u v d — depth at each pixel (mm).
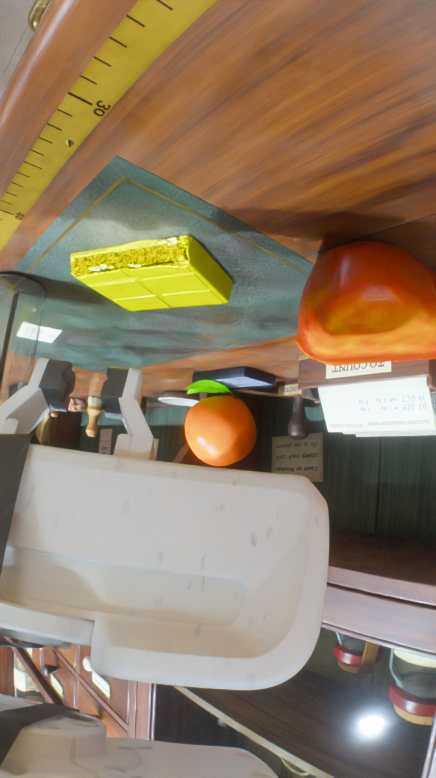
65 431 1303
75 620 110
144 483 143
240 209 195
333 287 187
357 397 411
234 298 307
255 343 418
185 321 367
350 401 418
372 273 176
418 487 519
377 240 209
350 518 584
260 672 104
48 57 109
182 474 147
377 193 171
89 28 99
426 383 340
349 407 421
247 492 146
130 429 167
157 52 109
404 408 378
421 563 359
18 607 103
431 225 188
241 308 326
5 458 139
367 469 581
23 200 191
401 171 154
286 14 94
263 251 234
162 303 282
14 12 796
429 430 392
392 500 542
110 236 227
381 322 188
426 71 105
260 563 131
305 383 430
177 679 100
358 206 182
